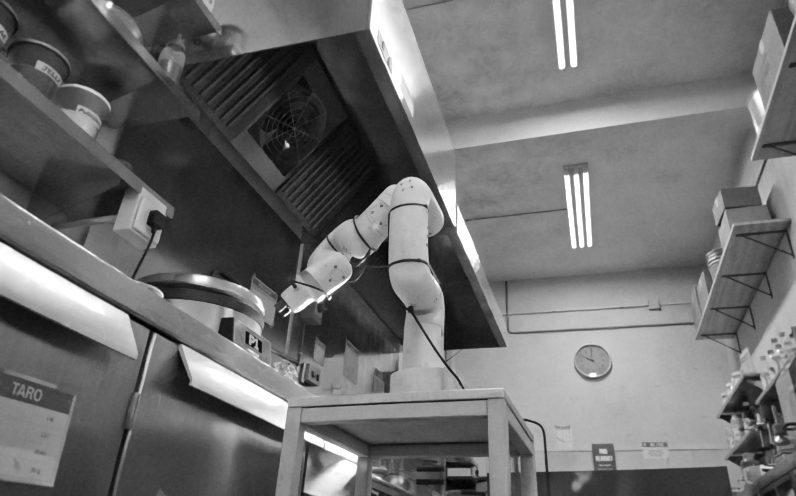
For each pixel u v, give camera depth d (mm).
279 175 2506
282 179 2530
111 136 1772
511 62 3629
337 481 1329
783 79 2545
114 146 1780
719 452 5031
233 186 2350
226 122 2177
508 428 1001
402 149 2859
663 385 5397
